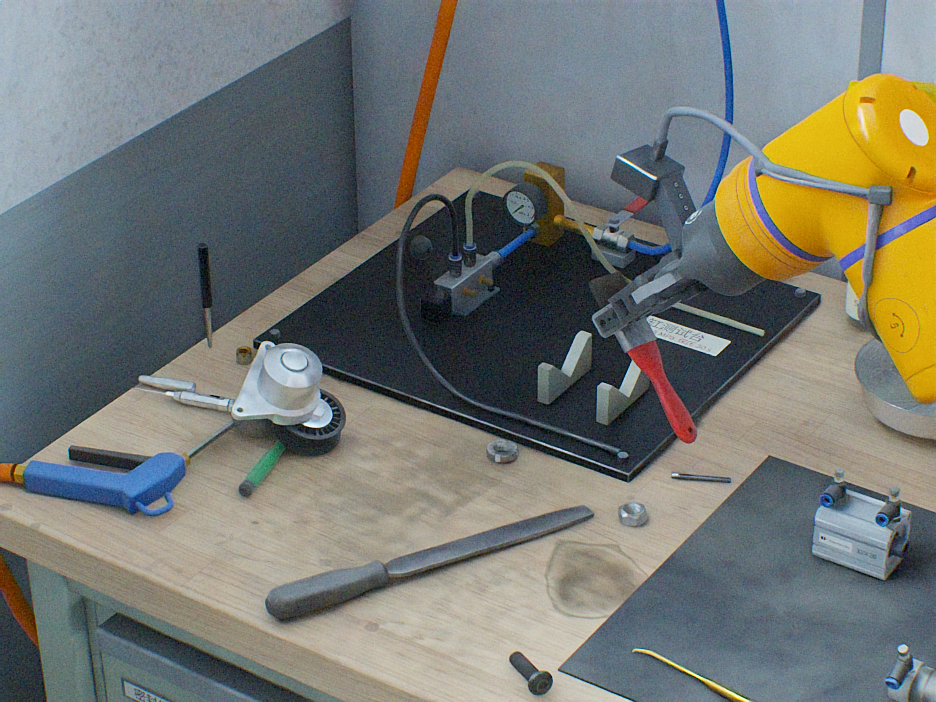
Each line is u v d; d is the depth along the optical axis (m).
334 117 2.479
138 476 1.907
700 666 1.717
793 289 2.182
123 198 2.214
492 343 2.102
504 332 2.119
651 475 1.937
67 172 2.133
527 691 1.699
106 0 2.107
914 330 1.659
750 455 1.961
